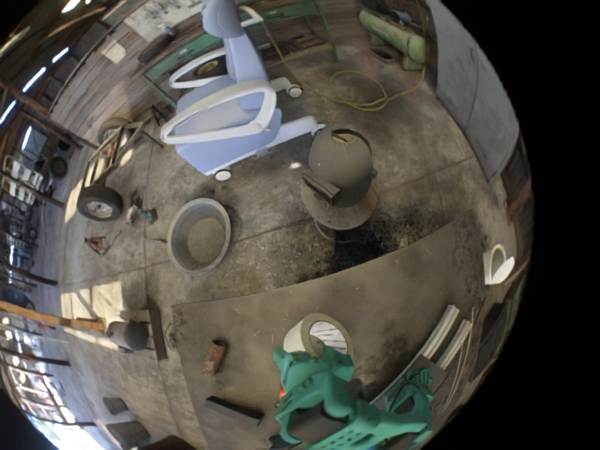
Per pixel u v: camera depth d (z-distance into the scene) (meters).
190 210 1.497
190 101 1.340
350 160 0.486
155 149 2.201
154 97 2.210
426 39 0.597
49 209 5.157
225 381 0.374
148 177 2.089
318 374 0.127
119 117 2.168
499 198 0.407
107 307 1.849
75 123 2.065
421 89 0.991
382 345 0.265
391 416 0.052
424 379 0.138
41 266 4.409
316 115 1.415
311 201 0.788
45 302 3.574
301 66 1.659
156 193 1.927
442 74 0.569
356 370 0.269
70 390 2.162
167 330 1.421
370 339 0.283
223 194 1.560
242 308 0.421
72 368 2.133
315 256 1.145
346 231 1.103
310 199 0.792
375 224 1.030
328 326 0.276
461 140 0.736
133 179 2.228
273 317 0.387
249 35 0.698
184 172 1.831
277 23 1.457
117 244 2.019
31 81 2.029
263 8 0.938
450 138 0.810
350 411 0.067
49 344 3.191
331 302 0.348
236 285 1.303
